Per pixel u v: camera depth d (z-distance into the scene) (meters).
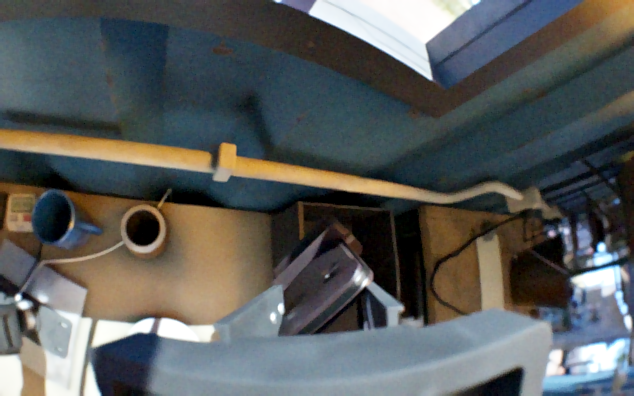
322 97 0.179
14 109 0.113
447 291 0.477
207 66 0.180
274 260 0.456
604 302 2.515
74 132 0.174
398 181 0.436
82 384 0.220
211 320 0.380
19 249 0.224
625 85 0.097
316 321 0.103
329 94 0.175
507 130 0.256
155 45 0.140
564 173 0.362
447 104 0.174
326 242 0.198
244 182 0.345
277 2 0.096
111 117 0.168
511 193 0.391
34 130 0.151
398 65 0.138
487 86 0.147
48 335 0.207
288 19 0.106
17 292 0.195
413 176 0.408
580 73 0.141
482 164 0.312
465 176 0.360
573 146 0.238
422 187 0.408
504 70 0.127
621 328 1.299
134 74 0.148
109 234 0.337
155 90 0.187
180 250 0.393
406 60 0.138
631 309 1.182
